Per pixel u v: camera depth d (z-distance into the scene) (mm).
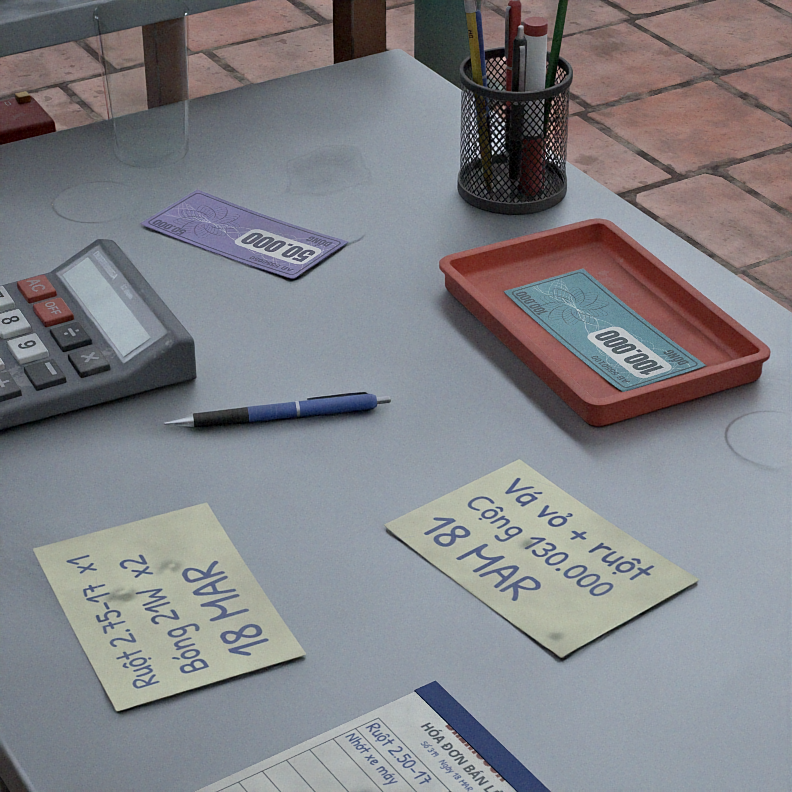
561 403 1288
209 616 1111
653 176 3210
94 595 1126
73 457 1238
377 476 1222
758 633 1100
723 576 1142
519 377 1314
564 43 3642
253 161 1570
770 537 1172
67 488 1211
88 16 1607
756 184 3187
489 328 1356
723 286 1411
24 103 2016
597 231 1447
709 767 1014
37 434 1259
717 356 1328
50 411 1264
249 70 3545
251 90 1678
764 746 1027
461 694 1059
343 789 985
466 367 1324
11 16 1577
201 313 1380
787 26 3708
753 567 1149
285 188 1533
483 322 1362
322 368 1322
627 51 3613
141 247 1457
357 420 1272
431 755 1005
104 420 1272
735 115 3396
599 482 1217
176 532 1173
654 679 1069
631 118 3386
